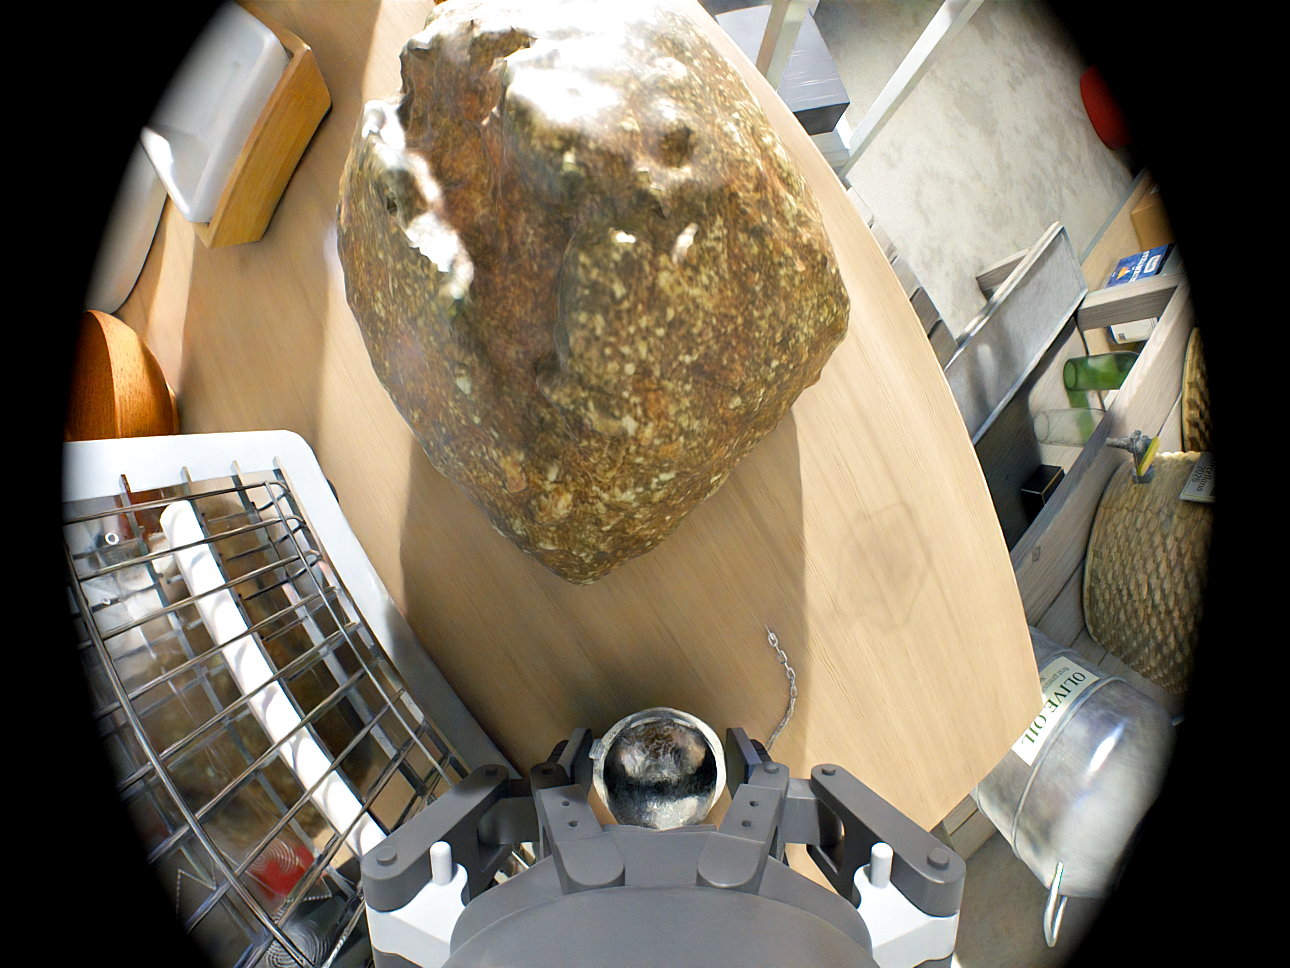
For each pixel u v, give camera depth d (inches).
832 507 6.03
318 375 6.09
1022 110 32.18
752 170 2.77
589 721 6.66
